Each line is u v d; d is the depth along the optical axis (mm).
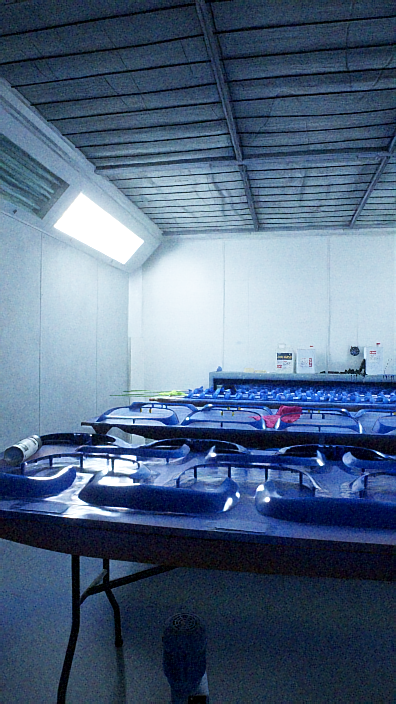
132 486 1105
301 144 2759
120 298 4892
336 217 4334
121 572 2219
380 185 3453
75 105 2348
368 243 4749
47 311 3387
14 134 2428
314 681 1465
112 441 1818
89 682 1450
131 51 1906
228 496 1103
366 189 3568
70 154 2863
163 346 5193
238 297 5023
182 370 5150
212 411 2798
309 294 4872
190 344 5131
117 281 4798
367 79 2066
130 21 1721
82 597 1341
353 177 3306
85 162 3080
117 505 1072
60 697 1198
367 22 1708
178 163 3072
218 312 5067
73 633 1285
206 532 941
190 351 5132
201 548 944
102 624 1781
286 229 4724
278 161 3010
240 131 2653
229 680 1472
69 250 3718
